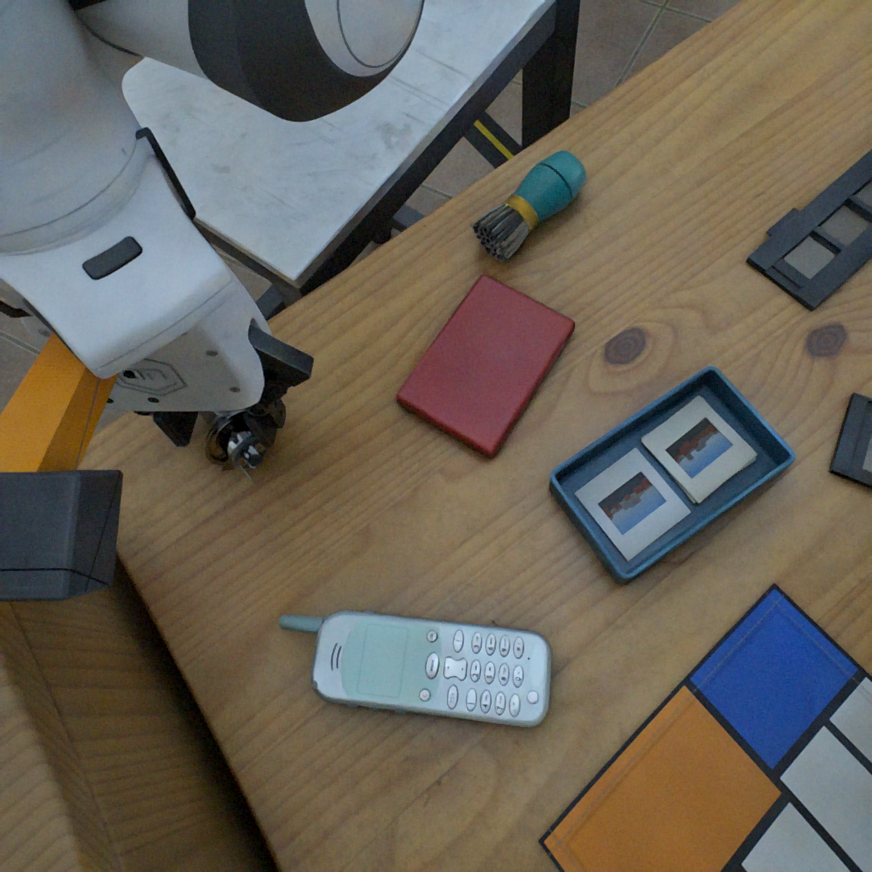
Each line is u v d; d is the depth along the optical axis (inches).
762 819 16.52
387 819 16.96
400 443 20.43
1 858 12.44
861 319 21.16
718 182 23.31
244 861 16.99
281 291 24.40
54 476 11.83
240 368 16.06
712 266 22.12
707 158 23.70
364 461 20.29
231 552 19.52
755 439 19.74
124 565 19.60
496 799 16.98
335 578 19.09
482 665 17.22
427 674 17.18
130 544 19.77
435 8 26.44
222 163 24.19
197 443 20.79
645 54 63.63
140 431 21.04
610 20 65.42
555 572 18.83
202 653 18.58
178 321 12.16
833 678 17.50
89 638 16.76
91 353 11.61
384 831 16.88
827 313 21.29
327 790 17.25
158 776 15.75
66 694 14.56
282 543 19.53
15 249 11.95
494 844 16.66
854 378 20.47
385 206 24.66
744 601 18.33
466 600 18.68
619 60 63.54
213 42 10.25
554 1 27.00
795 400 20.30
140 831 14.08
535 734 17.43
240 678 18.29
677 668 17.82
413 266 22.73
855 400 19.97
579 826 16.62
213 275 12.25
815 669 17.58
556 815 16.80
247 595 19.06
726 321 21.37
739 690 17.48
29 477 11.87
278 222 23.14
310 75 10.60
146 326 11.85
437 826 16.85
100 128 11.89
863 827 16.44
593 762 17.15
